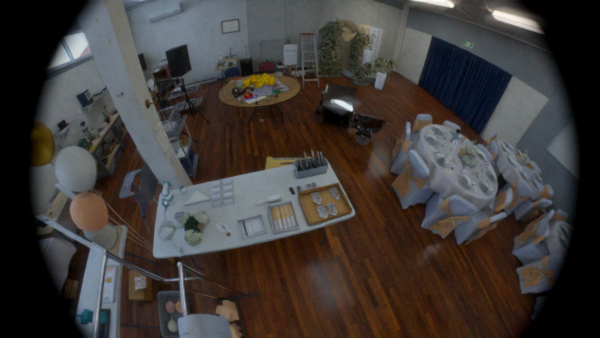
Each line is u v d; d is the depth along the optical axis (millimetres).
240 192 1616
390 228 2214
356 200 2500
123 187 1518
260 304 1561
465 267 1725
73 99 1642
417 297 1570
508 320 1044
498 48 2601
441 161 2026
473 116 4192
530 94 2210
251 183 1690
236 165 2830
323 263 1914
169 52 2296
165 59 3850
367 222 2275
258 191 1635
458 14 2965
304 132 3452
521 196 1897
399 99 4925
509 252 1726
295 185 1700
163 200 1356
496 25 2112
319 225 1446
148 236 1868
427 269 1795
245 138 3278
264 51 5294
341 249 2031
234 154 2992
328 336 1353
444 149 2228
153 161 1400
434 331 1240
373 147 3276
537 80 1926
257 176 1749
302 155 3037
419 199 2336
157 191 2377
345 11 4799
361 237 2135
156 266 1628
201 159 2886
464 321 1227
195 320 463
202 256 1841
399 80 6300
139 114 1048
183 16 3440
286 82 3311
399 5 4742
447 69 4598
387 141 3432
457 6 2351
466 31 3303
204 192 1586
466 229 1845
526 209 1912
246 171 2758
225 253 1908
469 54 3532
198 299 1487
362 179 2756
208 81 5175
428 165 2107
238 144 3163
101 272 336
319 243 2078
